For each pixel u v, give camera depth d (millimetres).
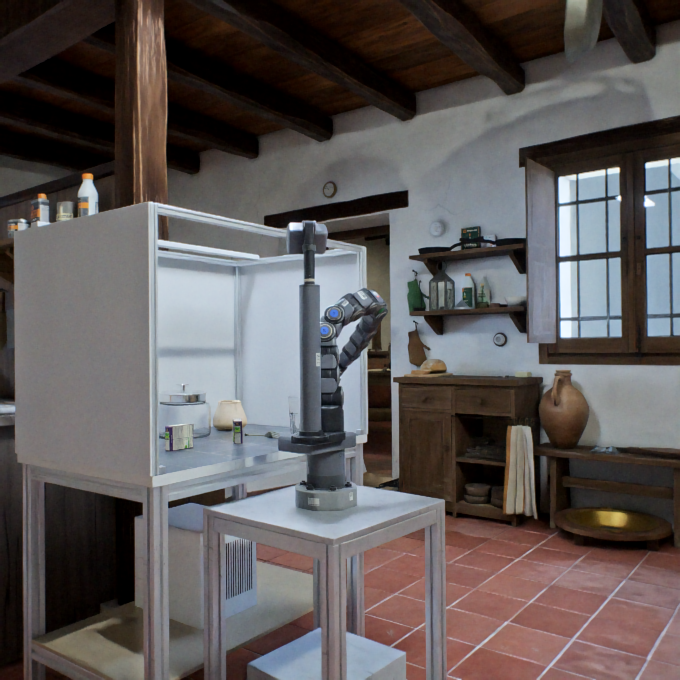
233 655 2270
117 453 1611
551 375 4133
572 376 4055
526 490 3774
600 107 3958
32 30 2882
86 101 4343
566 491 3972
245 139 5529
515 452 3788
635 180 3801
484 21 3704
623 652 2270
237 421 2041
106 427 1638
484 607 2667
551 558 3273
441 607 1733
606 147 3926
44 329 1809
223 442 2083
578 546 3464
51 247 1788
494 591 2839
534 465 4093
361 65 4143
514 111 4283
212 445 2020
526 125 4234
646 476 3803
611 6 3192
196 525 2008
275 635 2426
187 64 3947
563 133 4092
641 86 3820
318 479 1667
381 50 4054
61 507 2384
